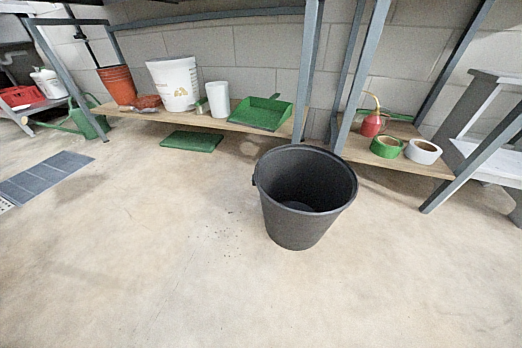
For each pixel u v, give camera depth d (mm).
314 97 951
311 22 409
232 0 767
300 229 430
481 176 531
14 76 1814
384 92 814
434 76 701
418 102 787
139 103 1007
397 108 838
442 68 674
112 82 948
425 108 754
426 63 684
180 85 818
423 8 584
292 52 840
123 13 958
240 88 1059
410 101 797
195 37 934
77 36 868
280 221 441
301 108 568
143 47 1069
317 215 360
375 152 615
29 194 771
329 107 959
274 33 808
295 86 947
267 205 441
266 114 830
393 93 803
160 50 1048
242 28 836
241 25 828
